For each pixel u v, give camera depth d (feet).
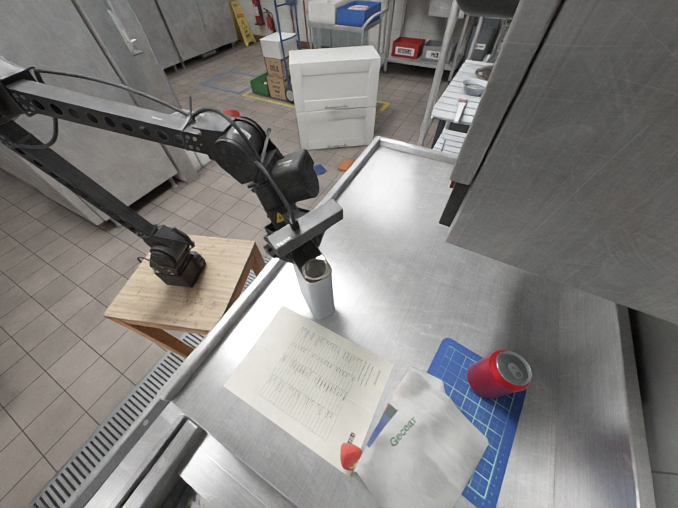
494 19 10.807
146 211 7.047
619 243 0.749
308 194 1.344
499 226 0.900
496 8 0.576
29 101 1.227
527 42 0.550
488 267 2.239
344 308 2.040
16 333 5.001
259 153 1.398
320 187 7.479
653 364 1.277
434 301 2.056
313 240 1.721
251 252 2.844
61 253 6.211
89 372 4.525
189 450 1.608
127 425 4.014
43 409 4.193
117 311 2.426
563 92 0.578
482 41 10.362
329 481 1.415
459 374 1.719
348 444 1.445
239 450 1.508
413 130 9.320
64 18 4.537
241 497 1.468
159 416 1.722
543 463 1.437
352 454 1.385
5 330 5.045
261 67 13.787
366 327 1.940
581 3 0.480
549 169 0.700
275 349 1.858
